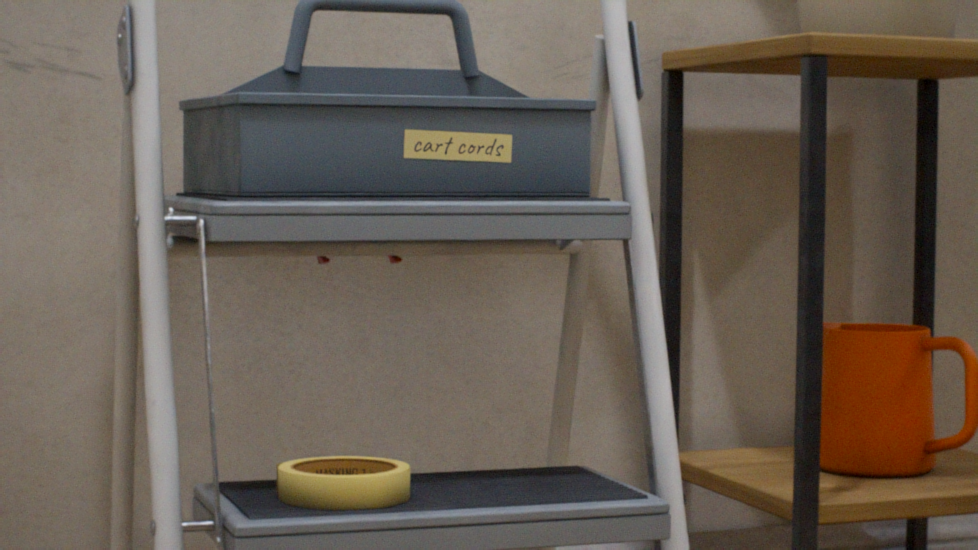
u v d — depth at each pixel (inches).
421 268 70.69
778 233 75.40
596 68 62.81
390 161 56.45
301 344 69.41
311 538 51.46
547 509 53.74
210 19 67.44
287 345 69.24
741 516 75.80
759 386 75.62
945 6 65.97
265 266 68.76
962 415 78.86
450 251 63.39
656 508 54.75
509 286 71.87
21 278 65.94
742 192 74.75
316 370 69.67
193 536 68.62
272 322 69.00
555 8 71.65
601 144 63.73
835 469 67.53
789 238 75.58
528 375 72.38
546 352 72.55
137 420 67.65
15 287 65.89
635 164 60.37
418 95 60.52
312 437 69.80
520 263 71.94
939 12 65.81
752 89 74.57
